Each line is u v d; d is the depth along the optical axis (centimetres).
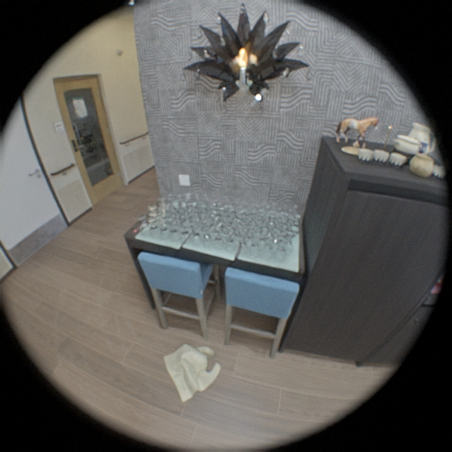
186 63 113.7
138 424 111.2
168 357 150.7
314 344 132.6
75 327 168.9
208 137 135.9
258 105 116.4
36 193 244.8
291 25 88.9
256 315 179.9
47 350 147.8
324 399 120.9
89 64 278.9
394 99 91.8
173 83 122.3
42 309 181.6
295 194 140.3
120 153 389.6
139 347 157.2
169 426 112.0
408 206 67.0
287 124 117.5
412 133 78.7
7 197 206.6
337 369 137.1
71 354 148.3
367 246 81.1
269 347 155.9
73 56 246.7
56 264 234.7
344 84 97.1
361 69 90.2
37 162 238.9
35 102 215.4
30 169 231.2
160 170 161.7
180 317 180.1
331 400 119.5
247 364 145.9
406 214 68.7
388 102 94.0
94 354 150.3
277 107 114.0
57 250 256.3
